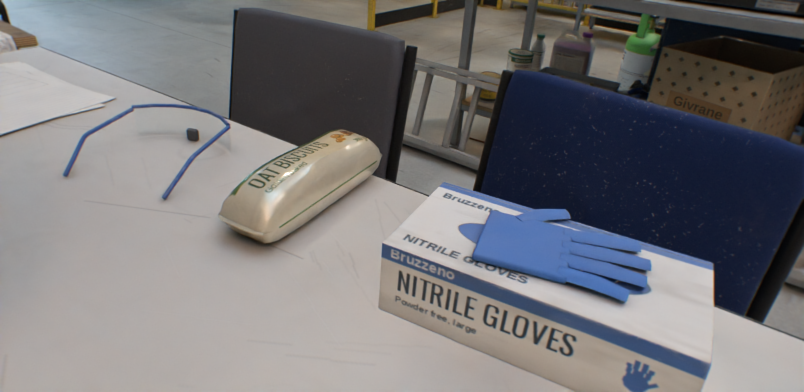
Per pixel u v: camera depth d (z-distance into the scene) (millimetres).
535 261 386
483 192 871
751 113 1823
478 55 4033
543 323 365
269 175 509
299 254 498
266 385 363
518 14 5677
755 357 414
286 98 1067
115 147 671
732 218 636
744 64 2235
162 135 711
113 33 3967
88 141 681
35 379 356
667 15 1769
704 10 1702
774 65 2147
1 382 352
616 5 1854
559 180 773
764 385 390
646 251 418
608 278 386
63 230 507
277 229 488
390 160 998
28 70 904
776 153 598
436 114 2870
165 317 414
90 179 596
